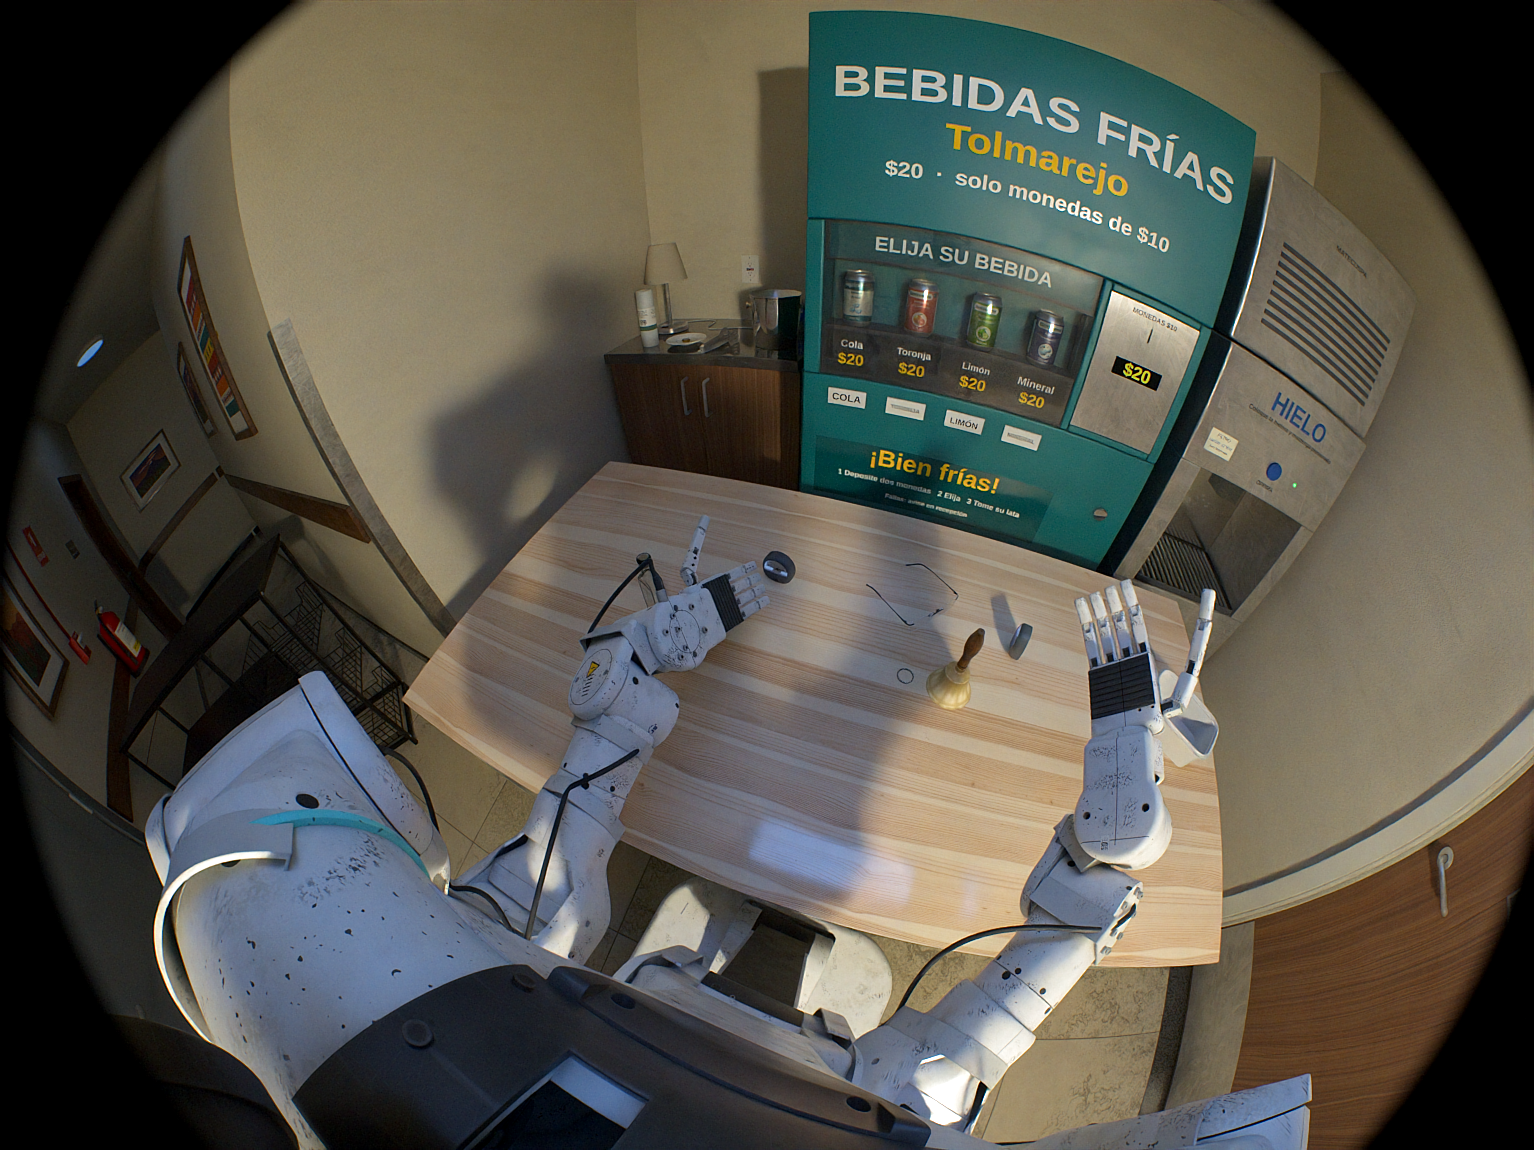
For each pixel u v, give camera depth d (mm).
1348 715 477
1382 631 389
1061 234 517
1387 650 366
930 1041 230
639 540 963
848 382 929
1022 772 623
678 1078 58
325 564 1323
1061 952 246
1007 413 848
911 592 863
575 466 1502
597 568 909
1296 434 509
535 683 727
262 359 408
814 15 288
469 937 75
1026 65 270
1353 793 392
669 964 418
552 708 697
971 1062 204
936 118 426
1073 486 905
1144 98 211
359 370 600
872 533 975
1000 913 489
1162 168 309
